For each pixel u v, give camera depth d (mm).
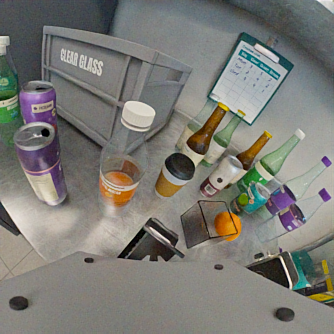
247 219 376
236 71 376
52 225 186
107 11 381
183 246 253
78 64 260
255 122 449
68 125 368
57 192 190
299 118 359
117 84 251
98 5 334
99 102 292
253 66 343
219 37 356
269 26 264
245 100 410
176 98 485
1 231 576
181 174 247
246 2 222
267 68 325
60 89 326
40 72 348
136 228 247
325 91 267
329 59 186
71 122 363
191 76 471
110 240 212
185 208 325
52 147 141
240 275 56
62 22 288
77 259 68
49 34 233
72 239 187
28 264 552
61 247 170
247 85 383
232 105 439
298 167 432
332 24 96
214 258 252
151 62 197
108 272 60
